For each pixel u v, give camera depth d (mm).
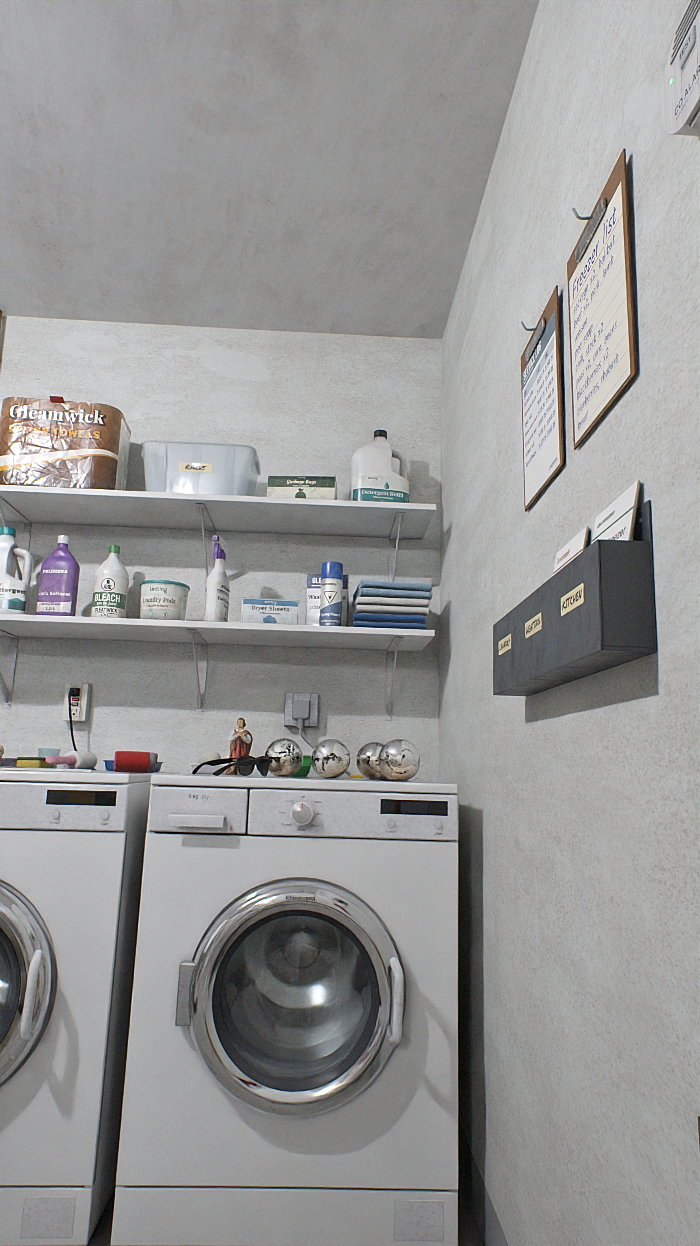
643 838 876
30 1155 1534
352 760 2392
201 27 1594
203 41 1623
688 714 779
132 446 2563
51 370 2603
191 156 1922
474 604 1914
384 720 2420
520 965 1373
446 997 1617
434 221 2116
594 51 1168
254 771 2375
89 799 1661
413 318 2565
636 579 869
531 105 1543
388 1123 1568
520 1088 1348
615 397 995
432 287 2400
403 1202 1544
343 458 2583
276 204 2072
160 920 1625
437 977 1624
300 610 2478
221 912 1636
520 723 1430
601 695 1021
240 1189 1538
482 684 1782
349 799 1683
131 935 1753
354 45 1620
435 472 2586
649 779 865
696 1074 742
